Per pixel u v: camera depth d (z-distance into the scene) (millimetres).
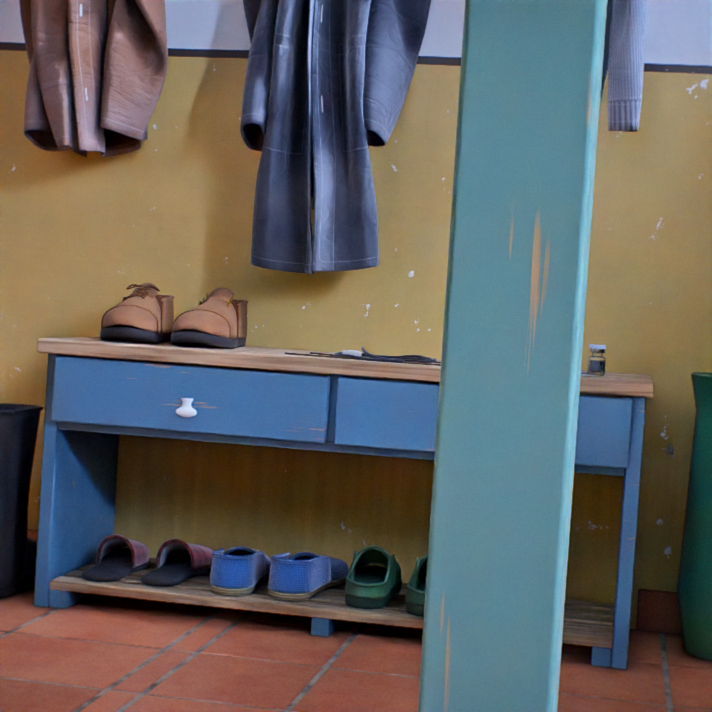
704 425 2439
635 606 2641
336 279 2728
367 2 2550
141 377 2445
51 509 2499
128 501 2813
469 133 591
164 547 2624
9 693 1967
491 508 593
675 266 2611
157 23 2648
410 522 2714
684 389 2614
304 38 2625
